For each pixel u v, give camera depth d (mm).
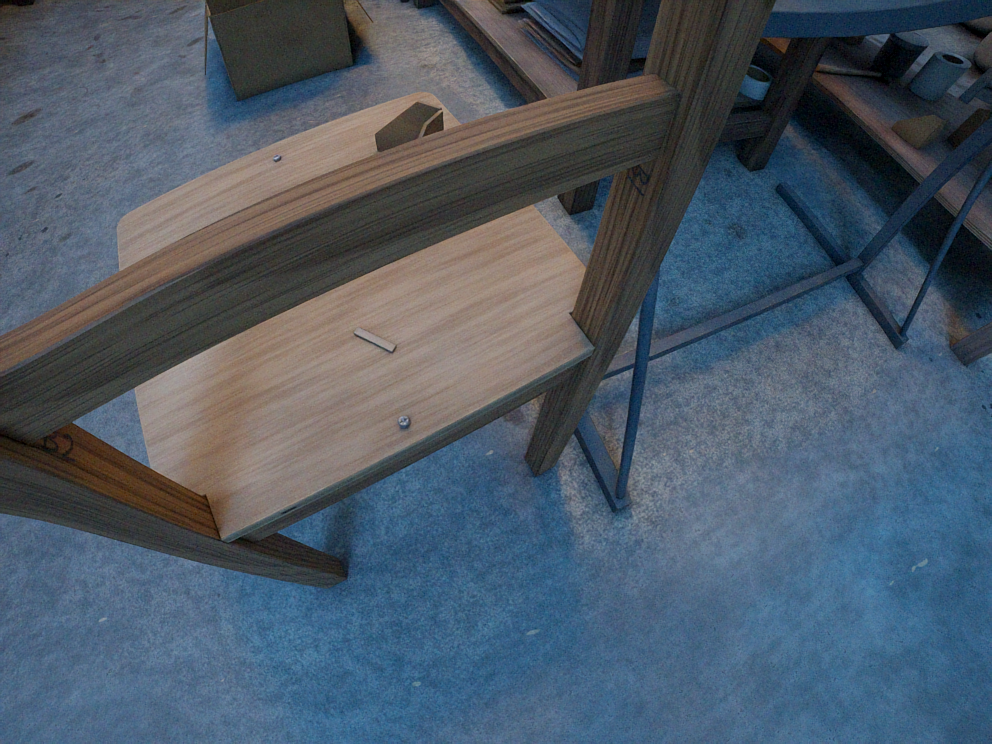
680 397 883
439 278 455
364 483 421
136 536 259
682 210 302
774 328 964
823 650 651
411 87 1337
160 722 578
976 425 855
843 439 841
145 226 487
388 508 774
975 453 822
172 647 634
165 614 659
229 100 1328
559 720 616
